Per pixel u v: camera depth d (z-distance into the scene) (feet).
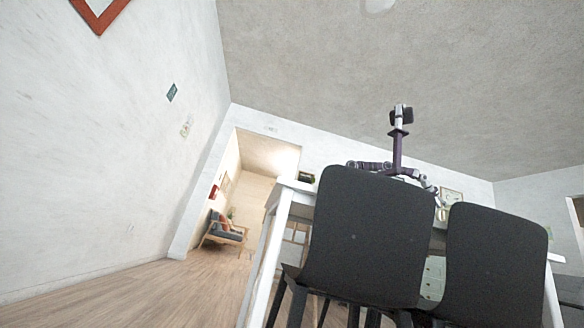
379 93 8.150
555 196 9.692
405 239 2.041
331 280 1.944
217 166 9.921
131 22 3.603
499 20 5.068
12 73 2.287
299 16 6.130
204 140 8.851
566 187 9.423
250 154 18.173
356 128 10.715
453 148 10.315
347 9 5.648
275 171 21.070
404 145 11.109
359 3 5.237
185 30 5.232
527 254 2.216
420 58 6.435
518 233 2.230
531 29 5.082
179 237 8.623
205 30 6.232
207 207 12.736
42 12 2.389
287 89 9.215
